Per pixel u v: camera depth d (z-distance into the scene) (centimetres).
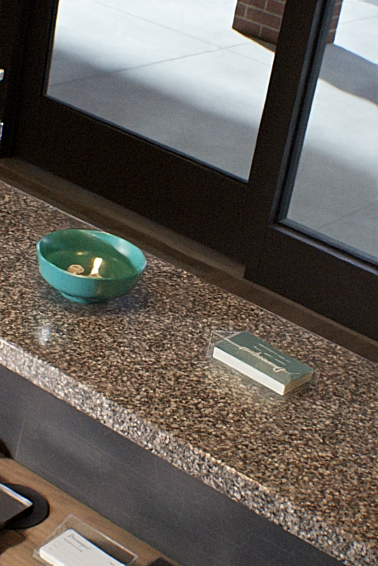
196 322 133.5
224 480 110.7
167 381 121.5
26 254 141.0
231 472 110.0
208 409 118.2
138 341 127.6
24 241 143.9
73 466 148.7
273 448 114.1
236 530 135.9
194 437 113.5
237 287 385.0
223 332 132.5
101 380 119.5
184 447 112.5
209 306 137.3
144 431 115.0
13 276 135.6
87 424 145.3
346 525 105.4
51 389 121.0
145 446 115.4
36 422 150.6
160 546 143.6
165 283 140.5
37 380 121.8
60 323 128.1
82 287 129.0
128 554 142.4
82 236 138.5
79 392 118.7
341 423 120.1
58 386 120.3
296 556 131.8
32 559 138.7
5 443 155.1
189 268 390.0
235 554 136.9
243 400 120.8
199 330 132.0
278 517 108.1
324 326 371.6
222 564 138.5
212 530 138.0
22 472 152.9
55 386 120.5
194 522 139.3
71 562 137.3
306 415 120.3
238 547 136.4
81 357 122.7
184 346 128.3
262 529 133.6
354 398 124.8
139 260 135.5
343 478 111.7
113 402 116.6
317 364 129.8
